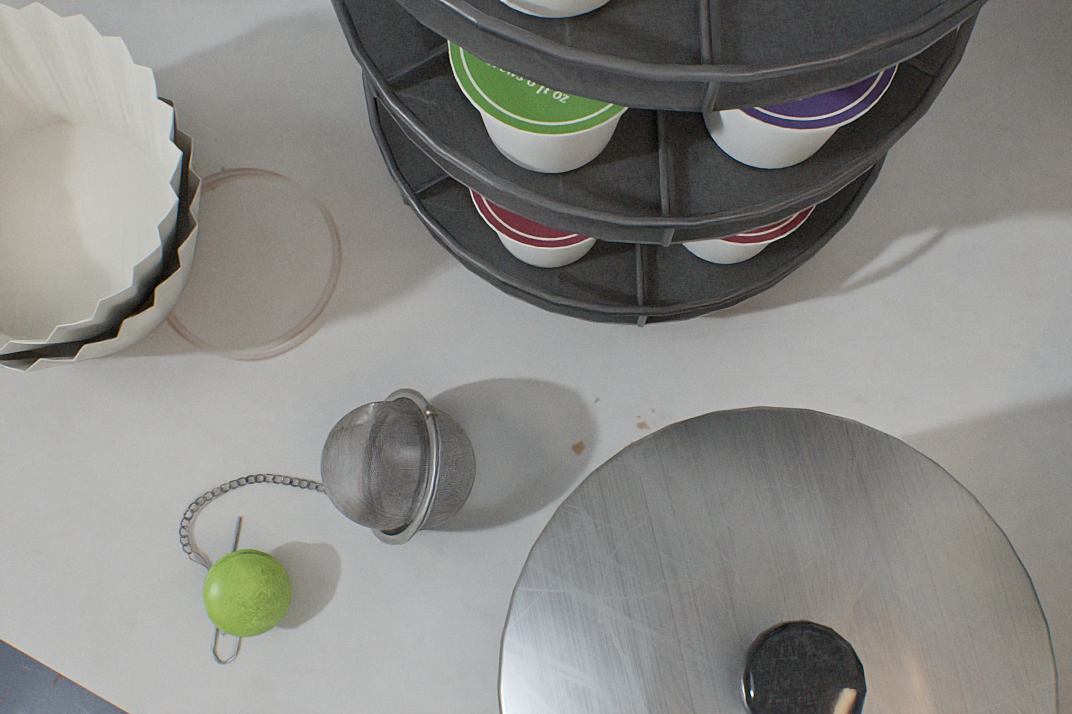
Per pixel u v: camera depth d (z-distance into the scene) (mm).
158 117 412
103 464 457
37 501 454
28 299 445
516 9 273
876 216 484
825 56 255
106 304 398
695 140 365
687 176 363
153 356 467
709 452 317
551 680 303
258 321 470
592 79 272
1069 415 468
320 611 447
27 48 425
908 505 314
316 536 453
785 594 303
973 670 303
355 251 477
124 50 409
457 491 426
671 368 469
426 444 420
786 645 278
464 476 450
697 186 362
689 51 274
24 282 447
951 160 489
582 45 273
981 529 315
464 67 320
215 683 441
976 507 317
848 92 320
